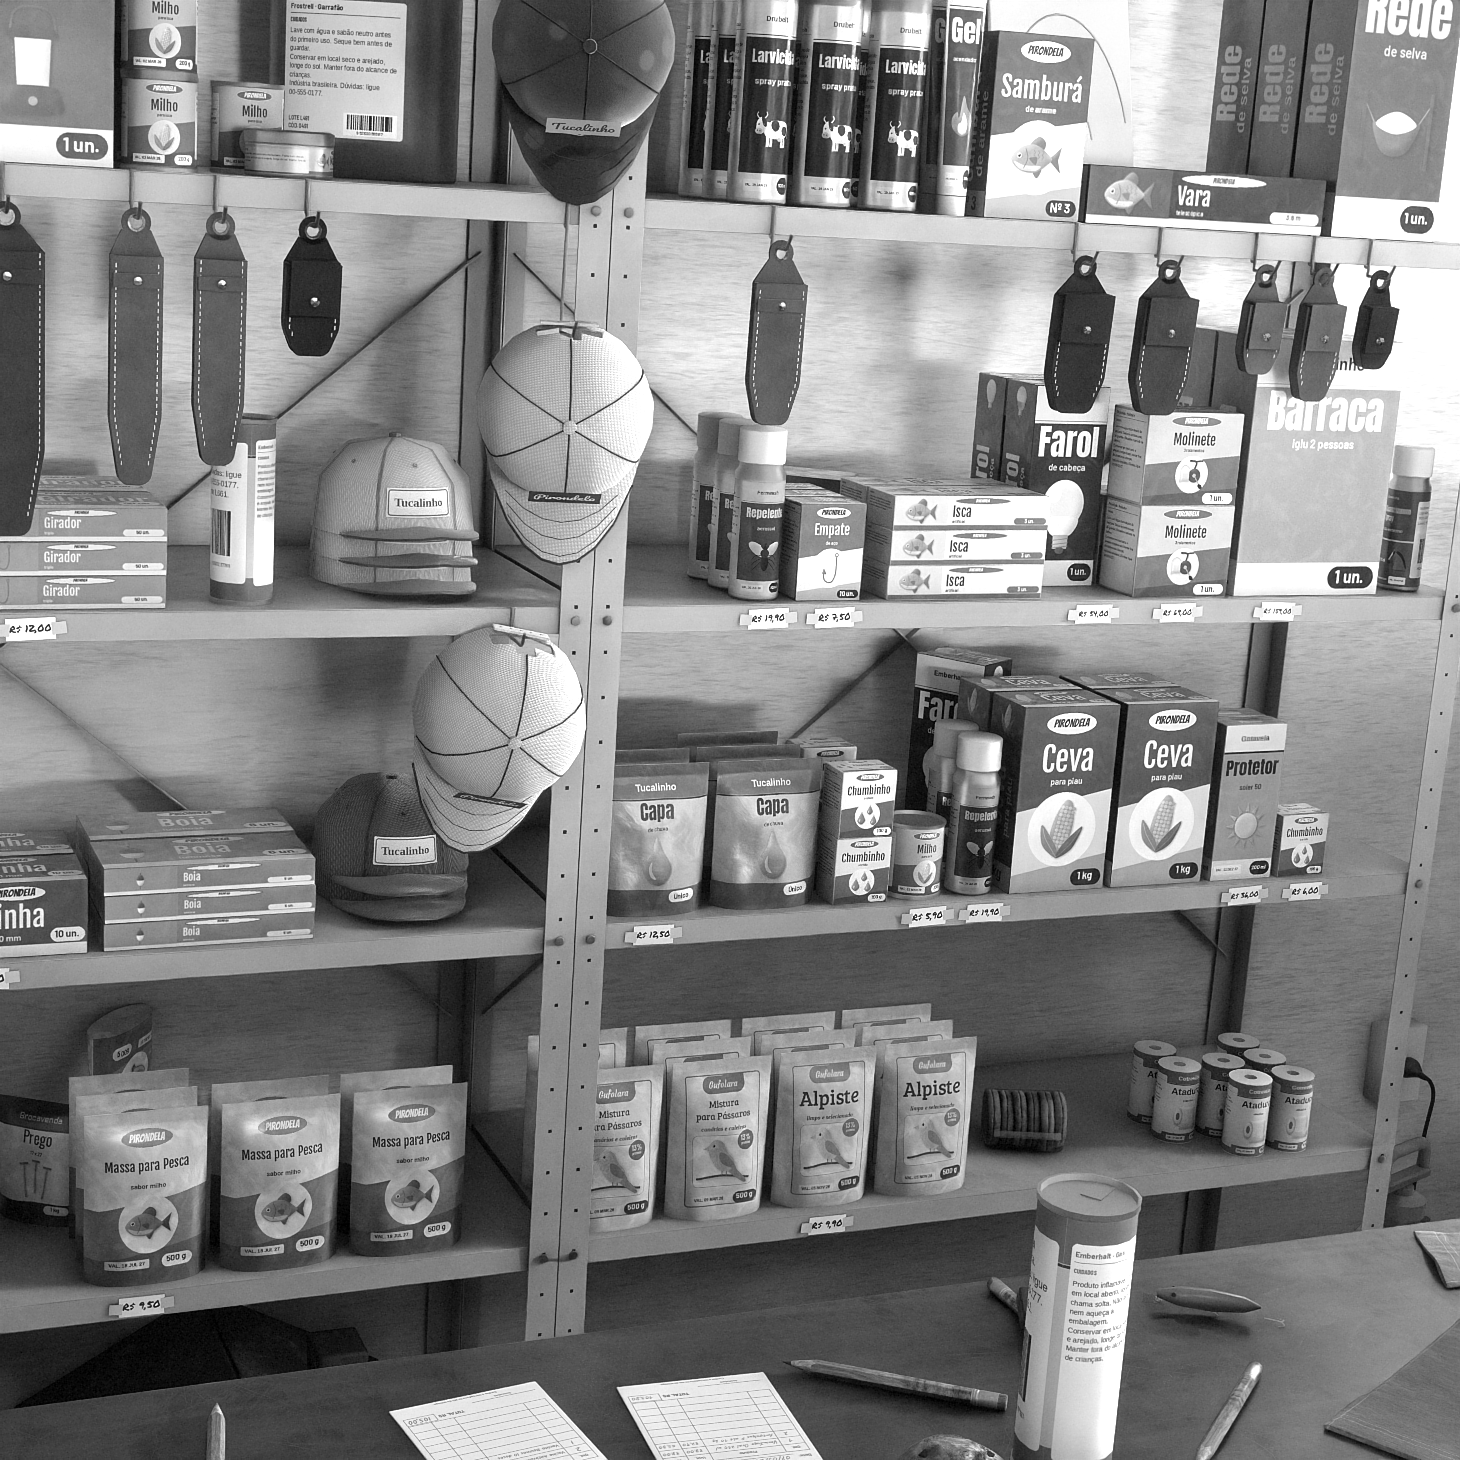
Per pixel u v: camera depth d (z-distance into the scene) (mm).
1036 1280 1533
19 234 2279
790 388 2607
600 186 2491
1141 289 3232
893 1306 1781
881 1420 1619
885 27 2616
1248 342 2803
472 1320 3210
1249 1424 1645
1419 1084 3697
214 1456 1504
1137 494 2867
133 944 2525
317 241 2386
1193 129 3205
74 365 2738
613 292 2538
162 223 2738
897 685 3234
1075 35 3064
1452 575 3037
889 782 2822
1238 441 2890
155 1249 2618
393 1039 3079
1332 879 3083
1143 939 3483
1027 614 2823
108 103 2321
